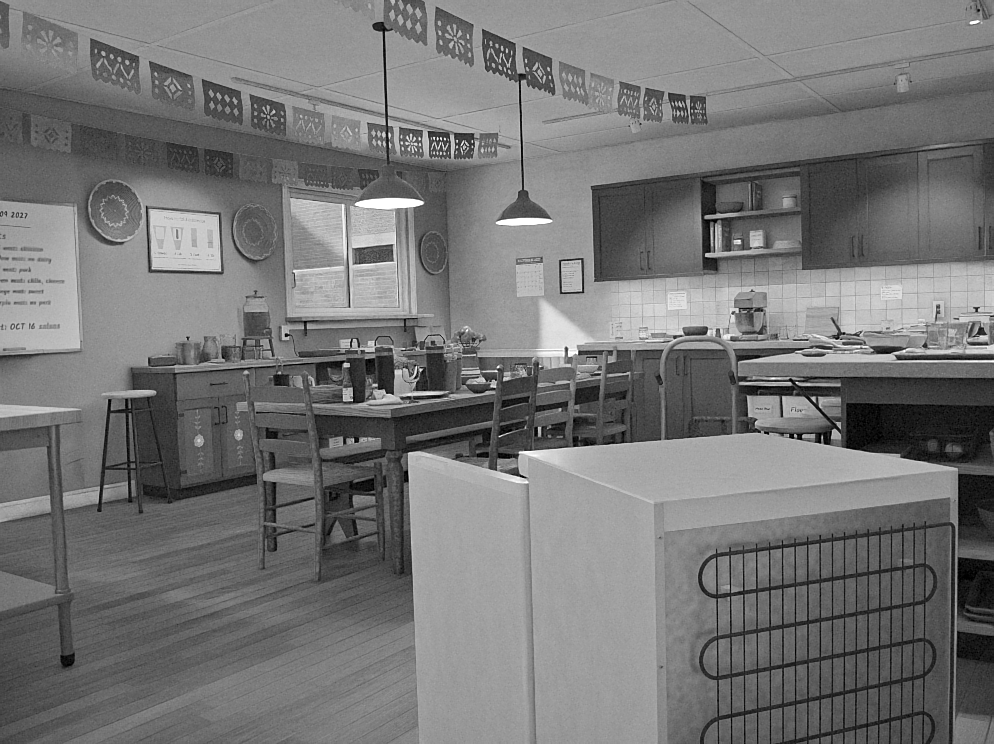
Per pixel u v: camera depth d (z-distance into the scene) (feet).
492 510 5.843
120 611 11.664
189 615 11.439
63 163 18.650
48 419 9.370
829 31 15.809
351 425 13.431
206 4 13.570
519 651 5.633
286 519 17.148
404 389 14.667
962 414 10.390
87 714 8.463
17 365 17.883
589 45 16.339
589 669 4.737
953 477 4.505
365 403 13.257
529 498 5.495
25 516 17.958
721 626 4.113
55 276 18.488
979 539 9.295
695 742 4.097
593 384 17.428
